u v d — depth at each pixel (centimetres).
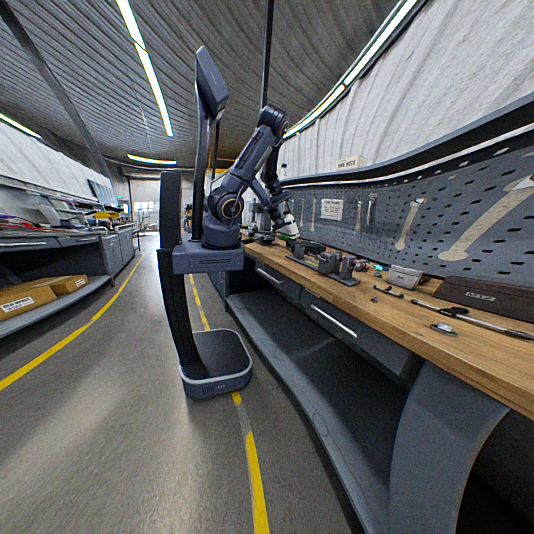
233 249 61.3
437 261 64.6
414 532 41.8
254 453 67.4
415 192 68.5
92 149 330.6
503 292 40.8
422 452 35.8
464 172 61.0
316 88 340.0
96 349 112.1
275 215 103.9
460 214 64.4
